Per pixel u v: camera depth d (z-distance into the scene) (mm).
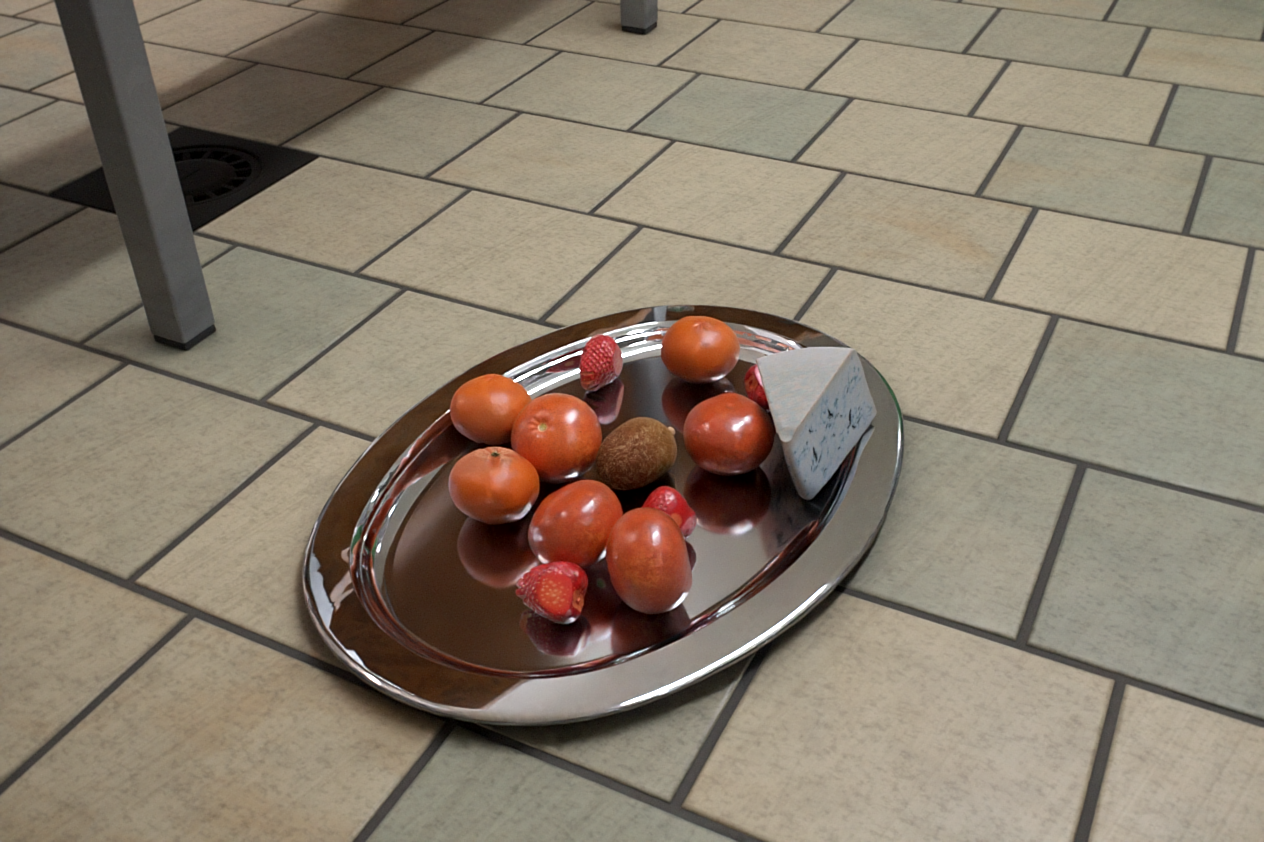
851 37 1690
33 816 685
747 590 814
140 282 1044
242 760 713
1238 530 858
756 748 713
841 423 893
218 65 1643
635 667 740
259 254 1211
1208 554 839
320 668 772
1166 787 686
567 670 762
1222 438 943
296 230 1252
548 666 766
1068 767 698
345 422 981
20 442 967
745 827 670
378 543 856
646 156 1382
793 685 751
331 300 1137
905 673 757
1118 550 844
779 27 1730
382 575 834
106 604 819
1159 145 1381
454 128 1456
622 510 886
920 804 680
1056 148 1379
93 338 1091
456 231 1243
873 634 784
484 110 1499
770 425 896
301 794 693
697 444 886
